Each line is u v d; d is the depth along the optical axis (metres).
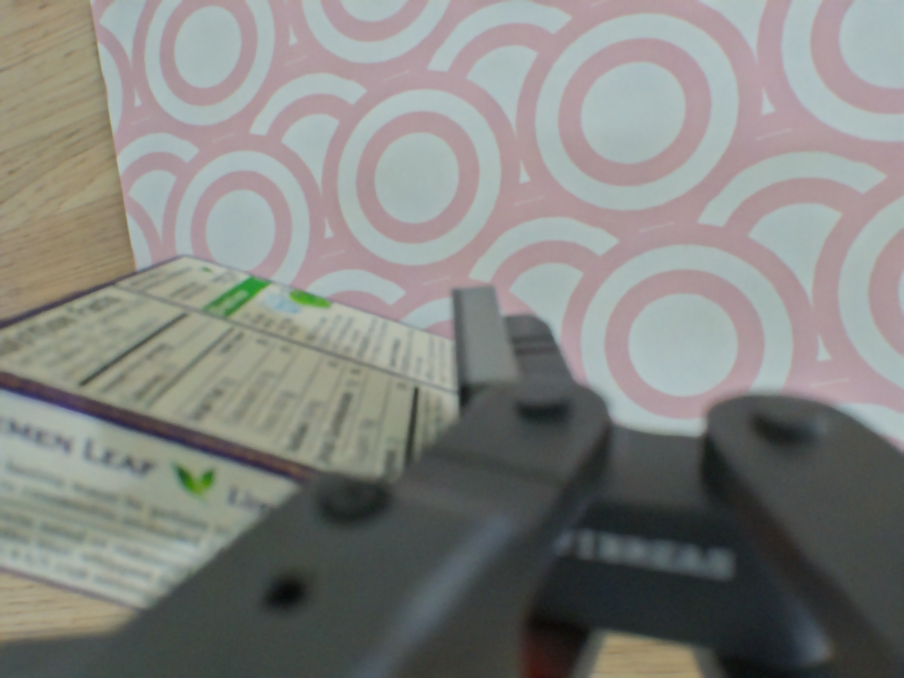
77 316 0.089
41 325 0.083
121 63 0.304
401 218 0.259
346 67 0.266
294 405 0.086
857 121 0.209
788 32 0.215
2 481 0.073
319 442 0.080
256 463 0.073
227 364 0.091
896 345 0.206
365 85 0.264
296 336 0.110
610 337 0.234
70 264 0.319
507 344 0.071
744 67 0.219
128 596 0.078
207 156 0.289
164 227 0.297
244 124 0.282
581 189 0.237
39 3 0.324
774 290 0.217
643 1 0.229
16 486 0.073
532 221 0.243
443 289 0.254
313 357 0.104
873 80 0.207
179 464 0.073
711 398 0.223
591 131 0.235
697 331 0.225
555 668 0.052
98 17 0.308
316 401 0.090
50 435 0.071
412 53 0.257
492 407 0.055
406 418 0.094
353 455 0.080
